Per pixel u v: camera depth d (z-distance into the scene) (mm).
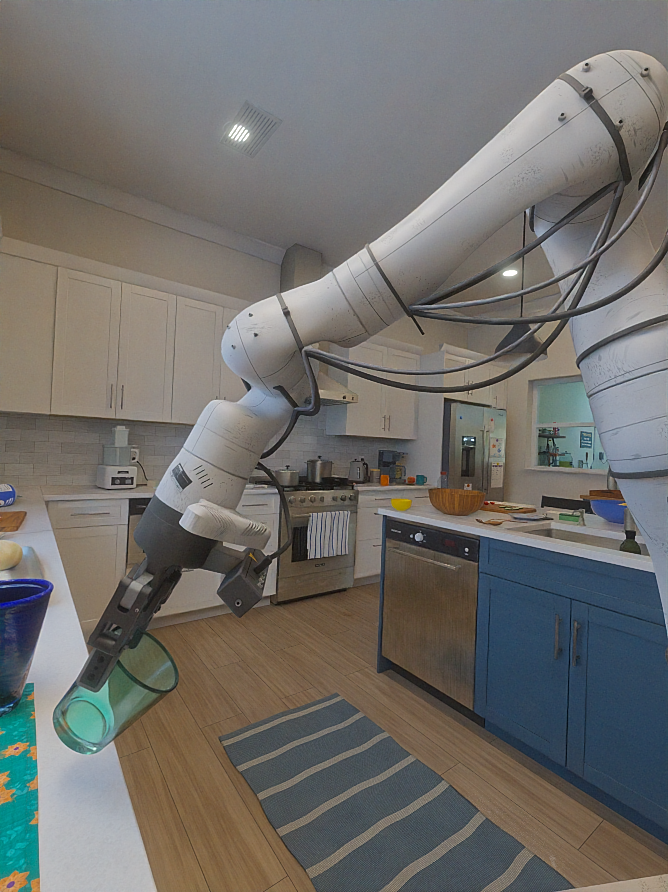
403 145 2458
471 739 1816
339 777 1569
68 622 718
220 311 3200
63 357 2603
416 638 2122
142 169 2769
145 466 3199
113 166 2751
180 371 3027
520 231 3339
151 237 3214
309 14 1740
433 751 1733
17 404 2486
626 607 1391
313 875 1200
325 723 1875
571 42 1812
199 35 1848
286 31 1814
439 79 2016
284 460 3922
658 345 280
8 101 2253
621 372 294
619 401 297
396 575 2253
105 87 2139
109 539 2536
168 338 2975
